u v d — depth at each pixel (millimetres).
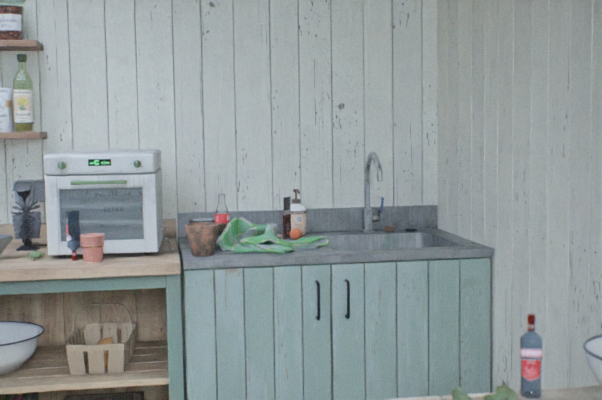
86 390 3201
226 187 3253
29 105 2974
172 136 3207
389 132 3332
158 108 3190
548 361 2450
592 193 2174
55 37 3114
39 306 3150
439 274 2802
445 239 3081
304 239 2978
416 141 3351
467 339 2835
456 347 2832
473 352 2842
